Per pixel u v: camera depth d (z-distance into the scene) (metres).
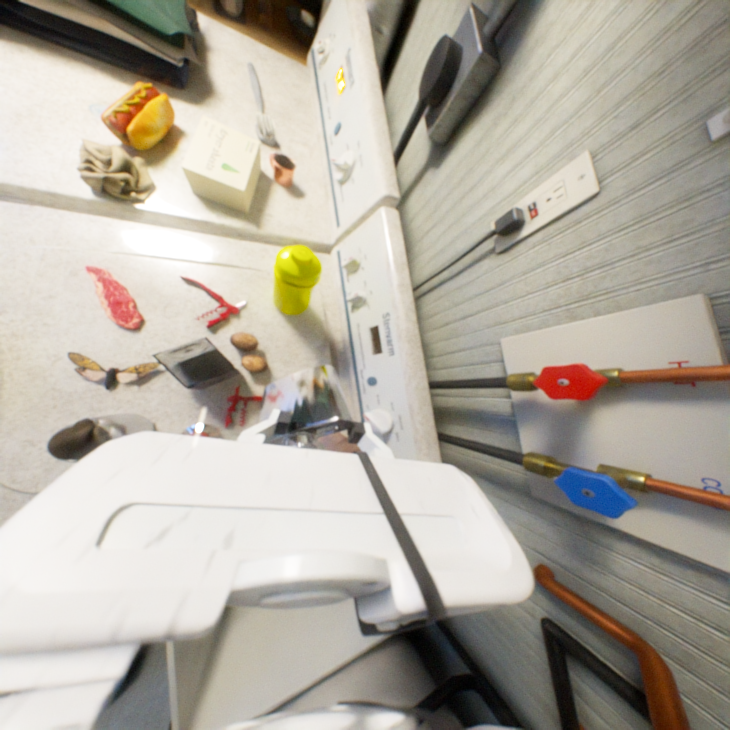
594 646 0.281
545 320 0.293
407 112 0.491
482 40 0.295
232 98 0.473
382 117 0.412
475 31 0.297
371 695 0.442
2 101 0.331
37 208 0.331
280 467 0.104
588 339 0.242
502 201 0.327
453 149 0.394
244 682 0.443
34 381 0.302
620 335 0.220
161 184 0.399
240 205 0.434
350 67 0.434
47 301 0.317
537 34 0.270
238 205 0.434
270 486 0.094
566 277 0.269
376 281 0.402
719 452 0.178
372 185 0.408
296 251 0.287
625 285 0.226
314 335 0.467
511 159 0.311
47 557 0.057
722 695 0.199
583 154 0.240
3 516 0.280
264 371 0.419
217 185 0.395
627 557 0.245
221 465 0.096
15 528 0.061
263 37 0.551
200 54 0.458
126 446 0.092
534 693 0.360
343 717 0.058
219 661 0.478
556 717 0.333
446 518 0.106
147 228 0.381
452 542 0.096
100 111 0.377
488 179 0.343
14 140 0.331
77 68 0.373
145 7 0.351
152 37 0.370
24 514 0.064
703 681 0.208
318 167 0.534
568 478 0.211
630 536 0.242
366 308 0.424
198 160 0.378
